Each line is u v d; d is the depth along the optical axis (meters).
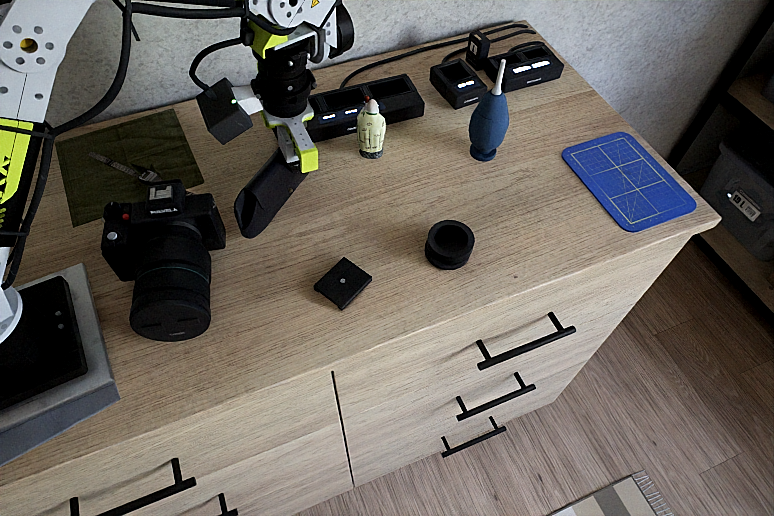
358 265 0.703
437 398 0.956
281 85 0.612
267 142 0.834
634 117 1.499
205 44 0.845
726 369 1.559
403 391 0.847
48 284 0.652
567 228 0.741
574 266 0.704
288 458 0.890
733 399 1.508
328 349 0.633
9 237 0.488
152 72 0.848
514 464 1.402
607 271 0.776
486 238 0.730
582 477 1.385
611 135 0.845
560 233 0.736
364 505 1.343
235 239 0.726
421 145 0.833
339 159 0.814
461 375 0.902
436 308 0.666
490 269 0.701
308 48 0.598
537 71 0.896
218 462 0.771
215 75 0.894
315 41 0.603
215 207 0.680
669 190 0.779
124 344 0.635
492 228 0.740
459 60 0.913
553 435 1.446
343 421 0.849
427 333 0.662
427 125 0.860
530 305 0.762
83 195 0.768
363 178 0.792
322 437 0.872
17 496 0.600
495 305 0.677
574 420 1.470
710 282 1.732
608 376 1.544
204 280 0.621
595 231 0.738
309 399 0.715
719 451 1.425
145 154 0.816
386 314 0.661
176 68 0.858
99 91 0.838
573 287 0.773
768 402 1.503
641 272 0.842
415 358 0.750
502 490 1.365
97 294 0.674
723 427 1.462
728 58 1.450
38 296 0.642
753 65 1.528
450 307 0.667
